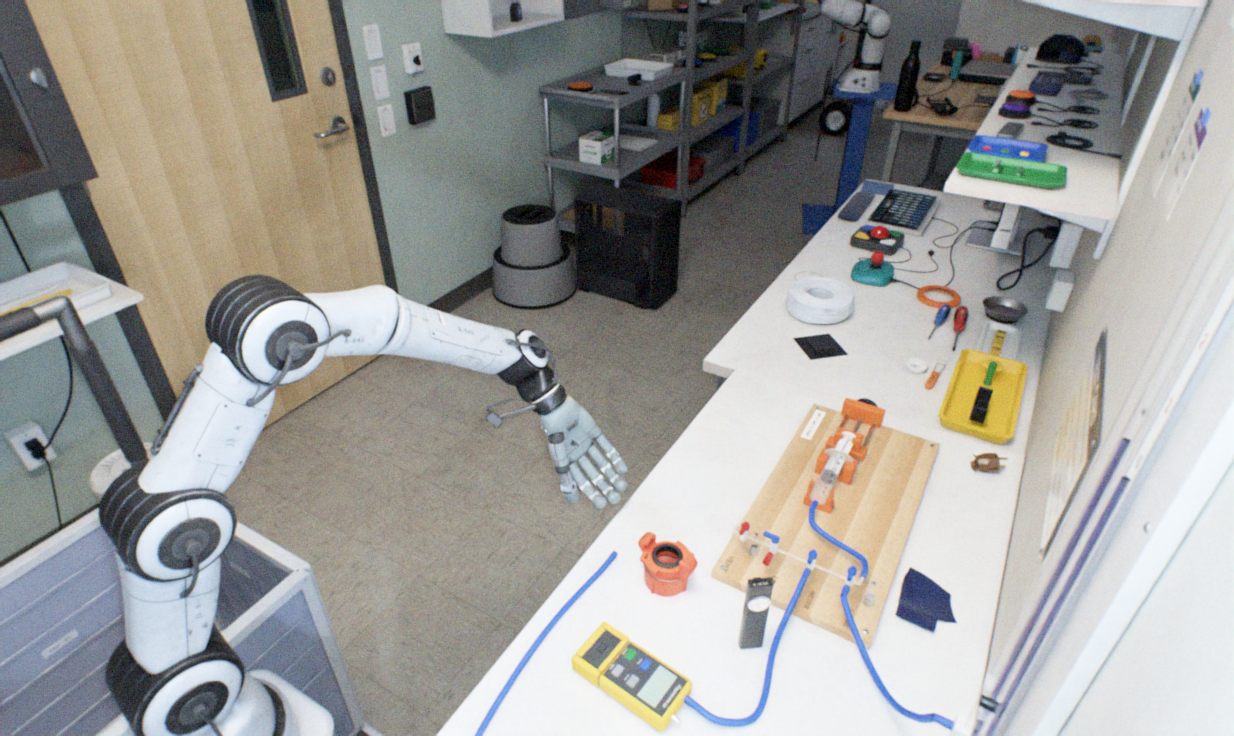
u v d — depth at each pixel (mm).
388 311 909
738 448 1395
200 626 866
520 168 3522
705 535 1209
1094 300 1154
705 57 4236
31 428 1941
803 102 5780
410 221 2988
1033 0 1131
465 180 3206
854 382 1611
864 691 973
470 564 2114
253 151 2293
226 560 1431
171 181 2101
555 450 1198
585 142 3544
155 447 794
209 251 2262
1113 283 1020
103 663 1459
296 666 1289
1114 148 1386
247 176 2300
